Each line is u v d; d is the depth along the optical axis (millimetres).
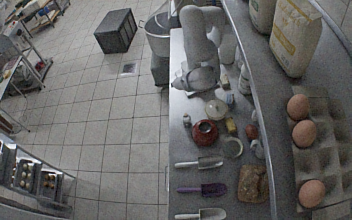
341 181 220
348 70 350
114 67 2590
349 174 225
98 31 2431
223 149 885
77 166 1929
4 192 1844
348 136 257
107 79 2495
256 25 432
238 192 741
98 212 1649
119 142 2005
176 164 863
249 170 749
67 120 2268
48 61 2844
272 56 401
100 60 2730
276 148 299
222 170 838
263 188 686
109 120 2163
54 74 2812
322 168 255
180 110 1026
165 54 1809
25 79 2561
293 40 291
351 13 314
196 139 883
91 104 2327
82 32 3314
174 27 2022
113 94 2347
